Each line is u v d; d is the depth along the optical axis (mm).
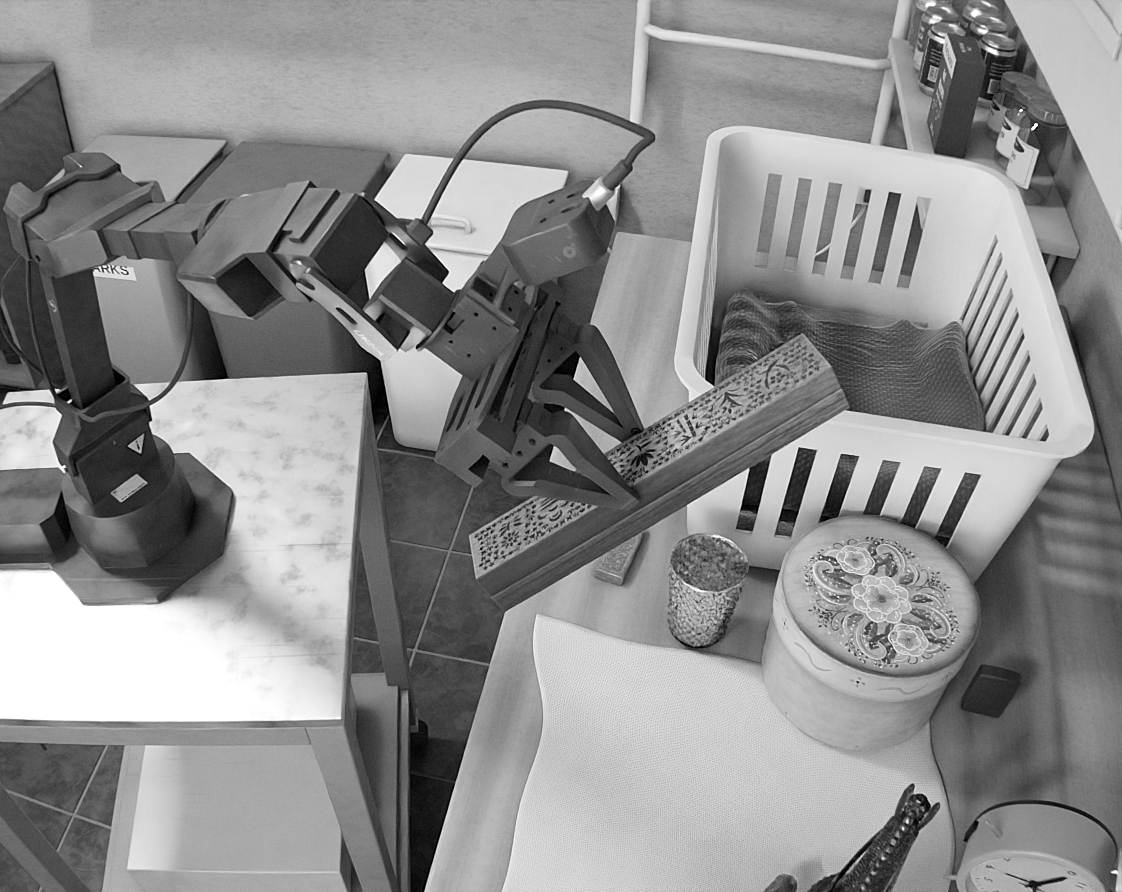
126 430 949
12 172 2113
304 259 507
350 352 2196
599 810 773
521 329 531
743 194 1155
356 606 2019
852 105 1926
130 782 1481
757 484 949
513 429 517
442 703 1867
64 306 793
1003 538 866
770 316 1158
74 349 832
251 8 2013
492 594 597
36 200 685
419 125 2151
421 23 1982
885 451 800
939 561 818
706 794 784
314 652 941
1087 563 960
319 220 517
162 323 2206
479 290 519
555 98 2049
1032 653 883
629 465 590
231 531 1043
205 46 2094
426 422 2268
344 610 977
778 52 1786
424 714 1849
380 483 1343
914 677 733
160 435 1142
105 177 718
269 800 1373
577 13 1910
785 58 1889
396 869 1412
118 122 2271
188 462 1099
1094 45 405
